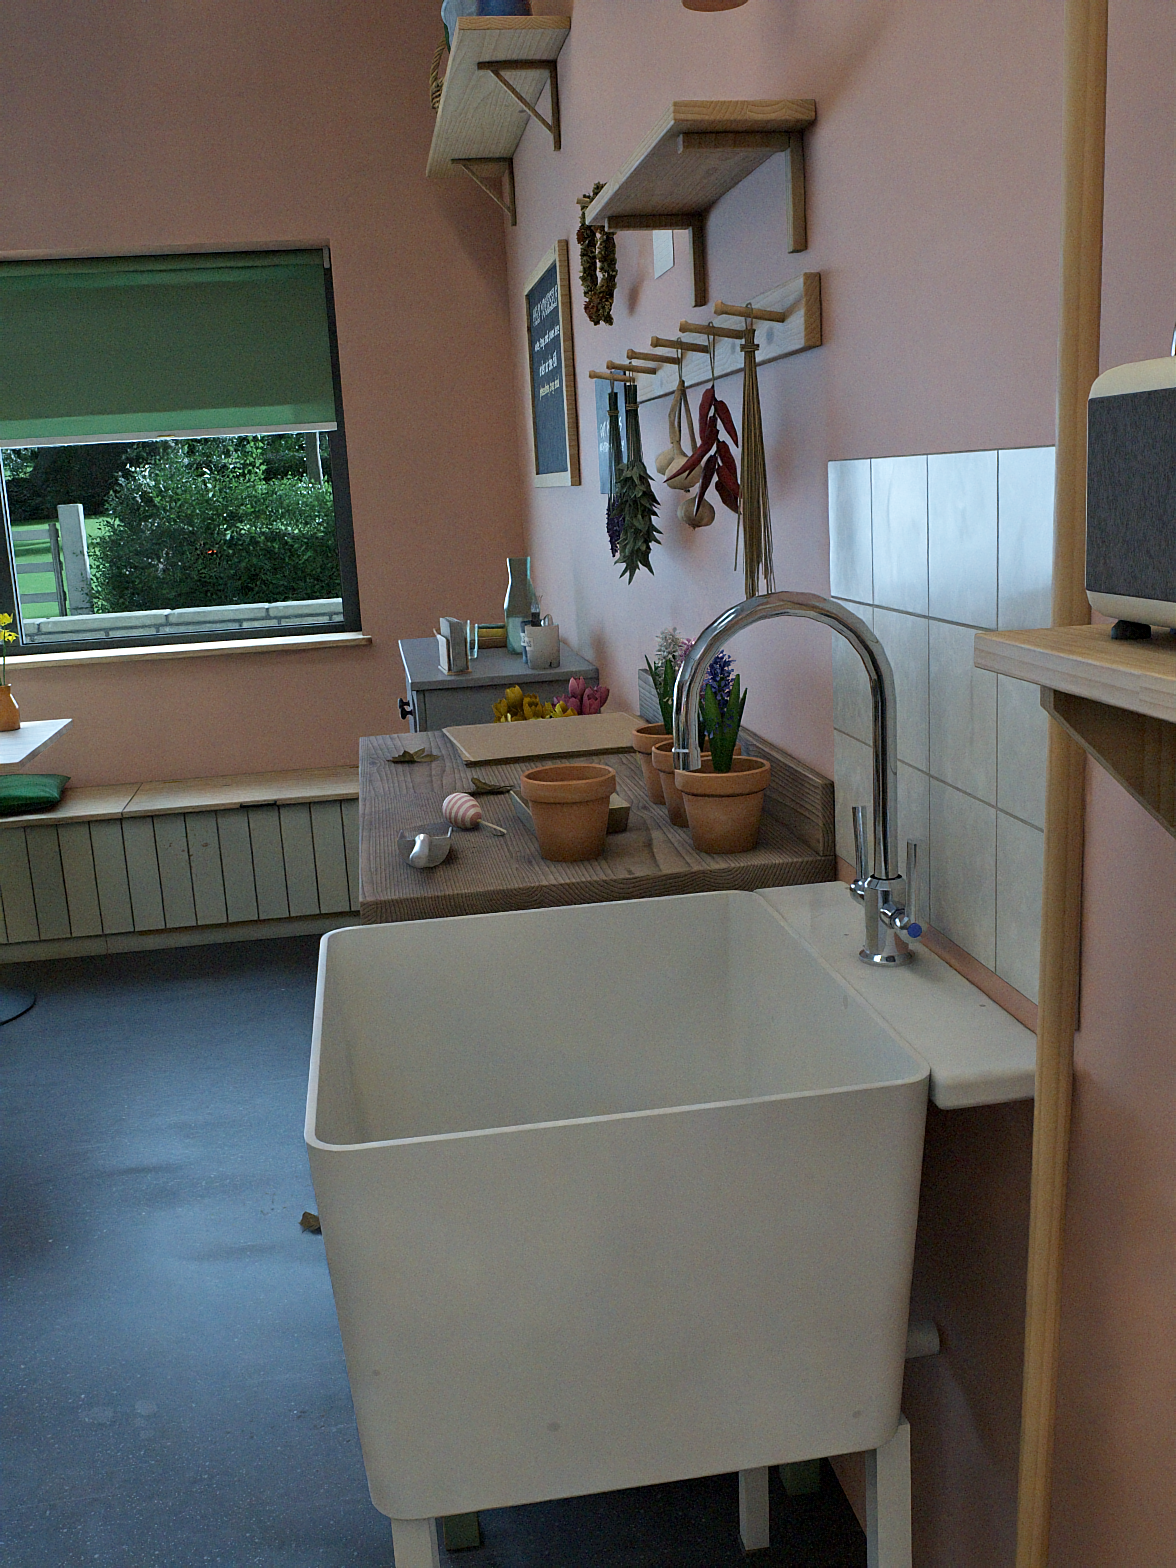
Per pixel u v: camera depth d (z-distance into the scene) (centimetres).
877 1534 122.3
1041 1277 108.8
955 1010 124.4
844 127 145.9
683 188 187.2
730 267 193.7
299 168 439.3
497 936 160.3
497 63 321.6
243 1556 182.6
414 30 436.4
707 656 128.7
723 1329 113.4
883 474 141.7
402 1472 112.2
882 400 142.4
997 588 118.2
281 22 430.1
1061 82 101.7
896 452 139.9
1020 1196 125.6
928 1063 113.9
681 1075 166.0
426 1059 161.0
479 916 159.7
